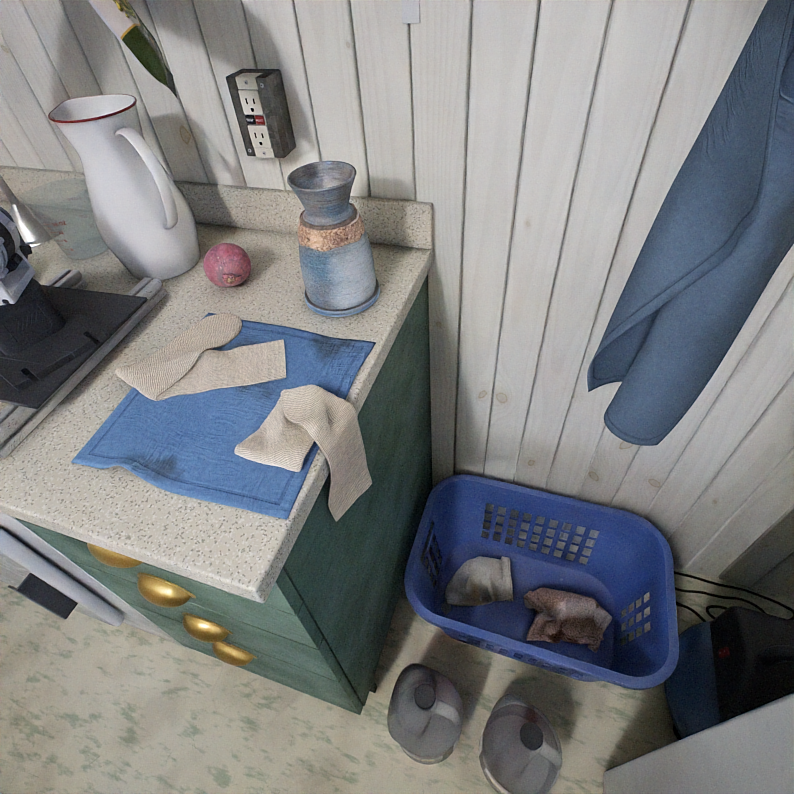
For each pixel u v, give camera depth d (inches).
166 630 42.64
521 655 47.50
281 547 18.90
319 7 25.47
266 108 28.35
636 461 42.61
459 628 39.88
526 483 50.23
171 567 18.95
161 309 30.19
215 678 47.96
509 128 26.74
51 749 44.72
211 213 36.87
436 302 37.02
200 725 45.29
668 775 27.62
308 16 25.94
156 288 30.34
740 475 39.84
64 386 25.08
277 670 38.43
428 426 46.93
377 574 37.77
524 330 36.28
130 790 42.27
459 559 54.62
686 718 38.95
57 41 31.58
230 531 19.22
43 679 48.89
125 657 49.84
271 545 18.69
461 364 40.93
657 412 30.04
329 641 28.89
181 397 24.58
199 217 37.54
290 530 19.42
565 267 31.57
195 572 18.28
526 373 39.31
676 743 27.44
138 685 47.96
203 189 35.49
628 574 48.12
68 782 42.94
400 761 42.48
